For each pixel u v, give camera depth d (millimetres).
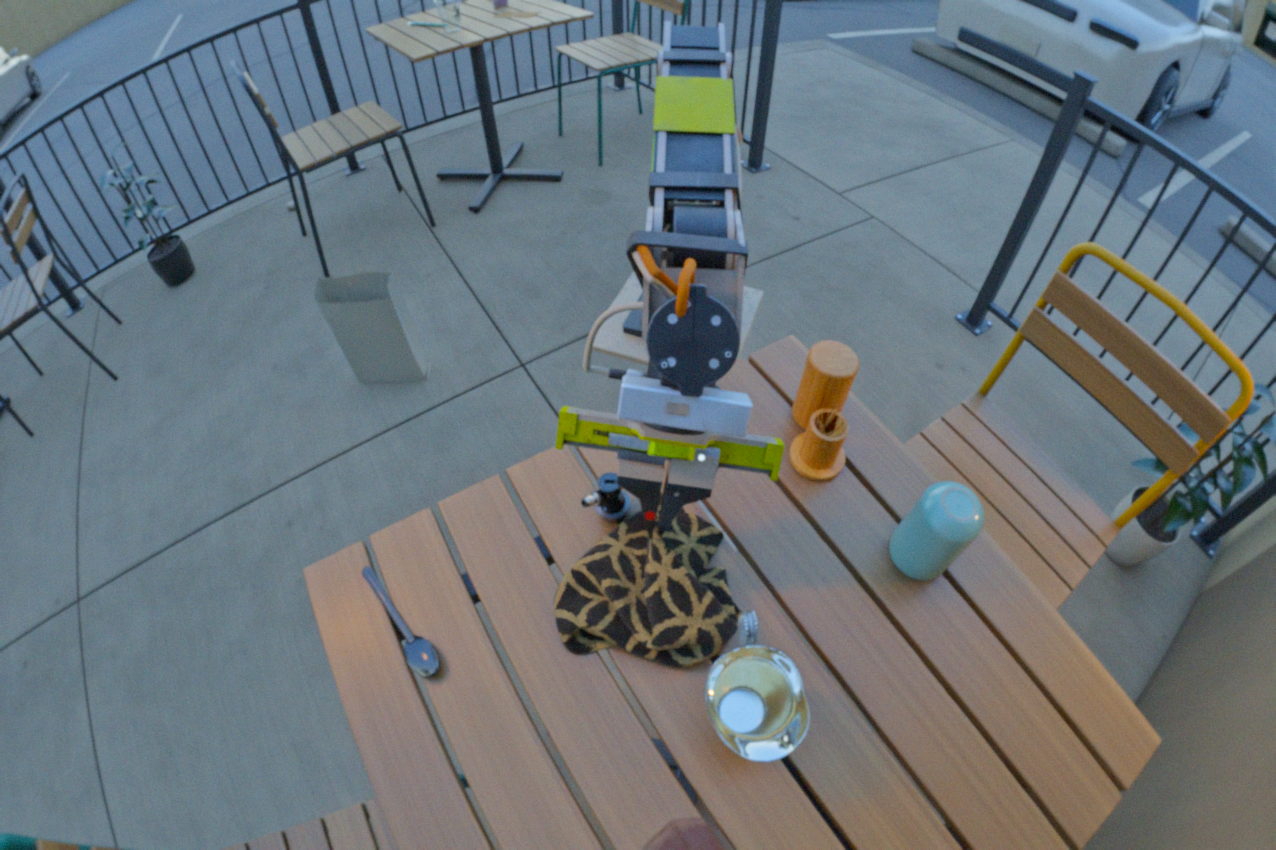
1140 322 1957
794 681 440
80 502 1389
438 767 455
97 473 1459
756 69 3319
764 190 2360
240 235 2237
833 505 623
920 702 493
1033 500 940
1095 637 1215
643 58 2191
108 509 1382
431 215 2148
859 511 619
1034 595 554
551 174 2350
